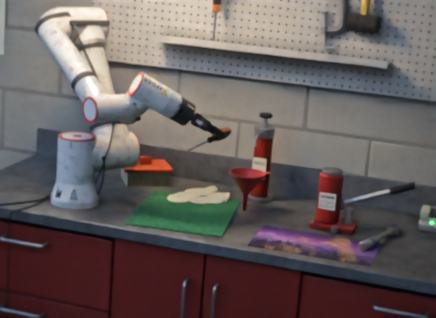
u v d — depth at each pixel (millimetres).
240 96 3368
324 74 3242
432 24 3108
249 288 2821
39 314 3047
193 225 2947
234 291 2837
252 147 3392
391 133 3241
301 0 3215
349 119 3272
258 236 2899
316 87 3283
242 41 3301
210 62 3349
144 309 2935
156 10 3368
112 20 3423
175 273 2881
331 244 2878
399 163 3253
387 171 3270
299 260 2743
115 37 3433
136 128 3507
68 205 3022
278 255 2760
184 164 3457
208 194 3280
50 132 3587
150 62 3413
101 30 3193
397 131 3234
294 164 3360
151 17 3379
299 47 3248
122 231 2887
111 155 3075
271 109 3345
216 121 3413
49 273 3007
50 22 3083
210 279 2852
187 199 3193
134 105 2921
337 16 3191
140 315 2943
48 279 3012
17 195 3119
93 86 2928
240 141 3400
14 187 3202
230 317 2857
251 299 2826
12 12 3557
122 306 2955
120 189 3273
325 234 2973
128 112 2941
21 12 3547
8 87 3626
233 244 2819
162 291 2905
